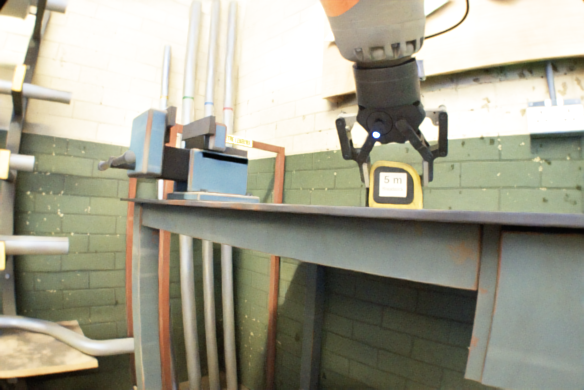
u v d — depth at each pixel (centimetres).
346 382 104.7
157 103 133.4
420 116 35.0
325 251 30.8
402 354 91.5
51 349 76.0
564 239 16.0
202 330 150.0
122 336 120.9
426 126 92.1
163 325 93.6
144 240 67.1
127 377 120.6
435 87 90.3
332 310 112.0
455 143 85.5
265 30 151.4
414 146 36.7
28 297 93.9
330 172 117.1
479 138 80.6
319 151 121.4
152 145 53.4
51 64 98.6
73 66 105.2
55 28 97.5
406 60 31.3
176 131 97.4
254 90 153.2
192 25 136.6
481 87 80.2
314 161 122.9
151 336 67.3
